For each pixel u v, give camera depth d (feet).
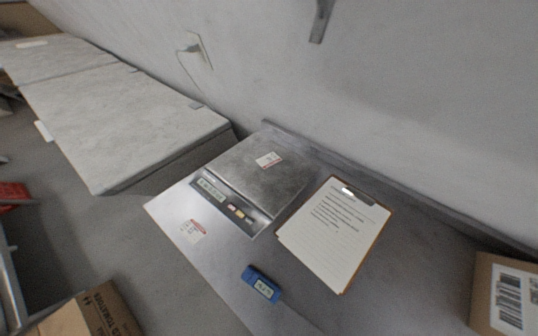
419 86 0.657
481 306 0.898
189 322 2.636
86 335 2.150
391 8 0.523
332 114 1.098
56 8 3.576
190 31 1.286
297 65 0.935
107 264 3.116
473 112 0.621
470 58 0.510
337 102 0.984
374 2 0.535
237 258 1.068
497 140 0.650
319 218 1.230
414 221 1.241
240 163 1.351
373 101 0.835
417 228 1.208
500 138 0.638
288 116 1.464
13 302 2.223
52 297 2.802
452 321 0.895
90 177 1.506
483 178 0.823
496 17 0.423
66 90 2.476
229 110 2.295
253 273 0.980
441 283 1.001
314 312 0.909
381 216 1.248
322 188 1.395
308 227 1.187
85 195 4.010
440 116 0.703
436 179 1.021
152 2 1.269
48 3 3.645
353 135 1.147
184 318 2.665
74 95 2.390
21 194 3.845
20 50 3.484
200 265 1.040
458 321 0.895
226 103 2.135
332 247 1.106
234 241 1.132
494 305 0.865
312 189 1.401
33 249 3.255
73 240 3.370
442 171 0.941
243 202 1.161
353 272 1.019
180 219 1.222
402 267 1.051
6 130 5.447
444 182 1.001
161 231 3.509
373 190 1.405
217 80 1.726
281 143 1.750
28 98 2.320
